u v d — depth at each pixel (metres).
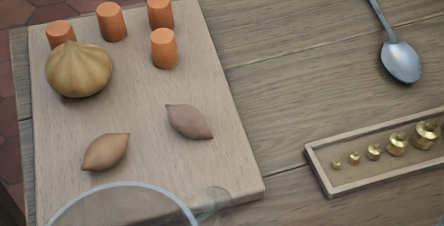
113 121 0.572
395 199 0.529
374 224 0.512
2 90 1.639
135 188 0.519
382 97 0.612
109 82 0.609
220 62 0.653
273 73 0.639
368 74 0.635
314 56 0.656
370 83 0.626
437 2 0.713
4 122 1.561
